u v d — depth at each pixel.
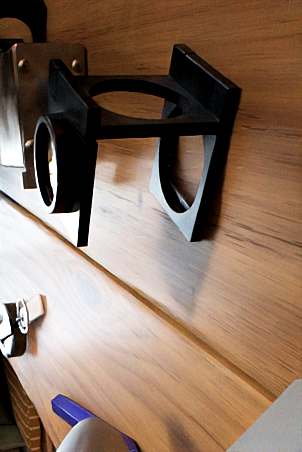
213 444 0.186
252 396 0.160
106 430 0.169
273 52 0.128
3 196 0.443
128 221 0.221
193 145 0.167
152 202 0.198
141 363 0.233
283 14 0.123
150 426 0.236
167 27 0.169
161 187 0.182
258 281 0.148
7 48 0.312
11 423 2.431
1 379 2.375
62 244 0.313
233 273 0.158
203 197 0.161
